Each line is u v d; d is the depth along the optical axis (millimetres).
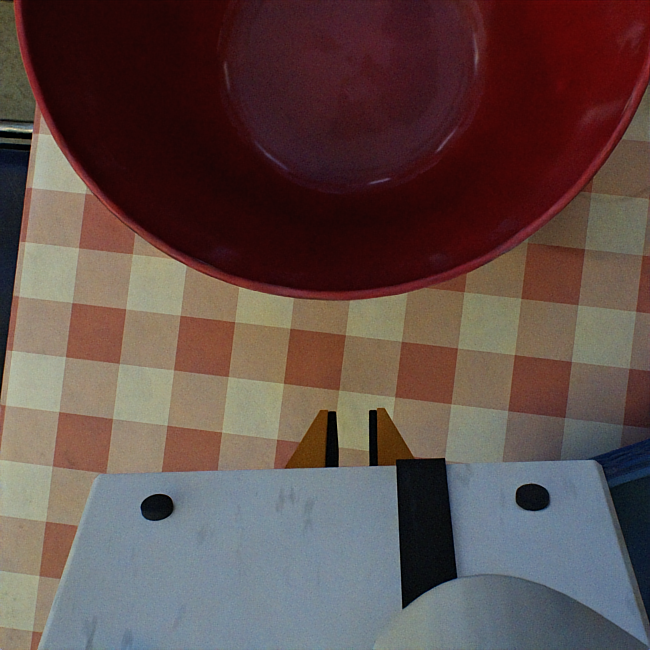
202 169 575
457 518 194
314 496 202
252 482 207
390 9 607
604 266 601
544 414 602
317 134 609
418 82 605
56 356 622
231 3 609
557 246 603
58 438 621
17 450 622
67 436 620
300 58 610
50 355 622
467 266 456
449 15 604
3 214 914
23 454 622
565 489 199
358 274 501
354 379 610
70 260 622
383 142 606
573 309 602
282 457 612
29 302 623
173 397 617
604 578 180
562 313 602
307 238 559
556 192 469
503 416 604
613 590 177
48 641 175
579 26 531
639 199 601
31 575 620
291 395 612
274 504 201
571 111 520
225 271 466
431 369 607
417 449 607
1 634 621
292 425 612
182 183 550
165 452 616
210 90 606
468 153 590
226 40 611
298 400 612
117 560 190
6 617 621
